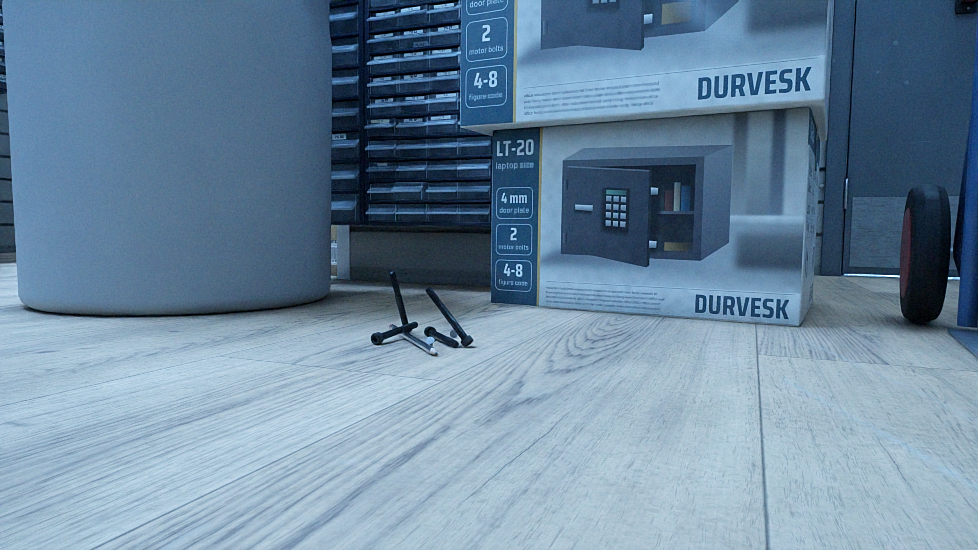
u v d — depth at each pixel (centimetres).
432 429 40.3
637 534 26.6
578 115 96.0
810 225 94.5
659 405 46.5
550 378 54.6
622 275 98.1
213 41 88.1
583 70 95.1
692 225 92.6
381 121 134.2
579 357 63.9
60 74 84.9
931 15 182.2
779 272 87.3
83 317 87.3
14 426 39.8
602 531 26.8
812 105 84.0
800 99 81.8
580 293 101.6
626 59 92.0
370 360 61.2
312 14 101.9
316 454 35.6
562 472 33.4
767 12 83.0
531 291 105.8
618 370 58.1
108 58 84.2
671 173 93.6
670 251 94.3
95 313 88.0
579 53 95.2
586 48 94.7
